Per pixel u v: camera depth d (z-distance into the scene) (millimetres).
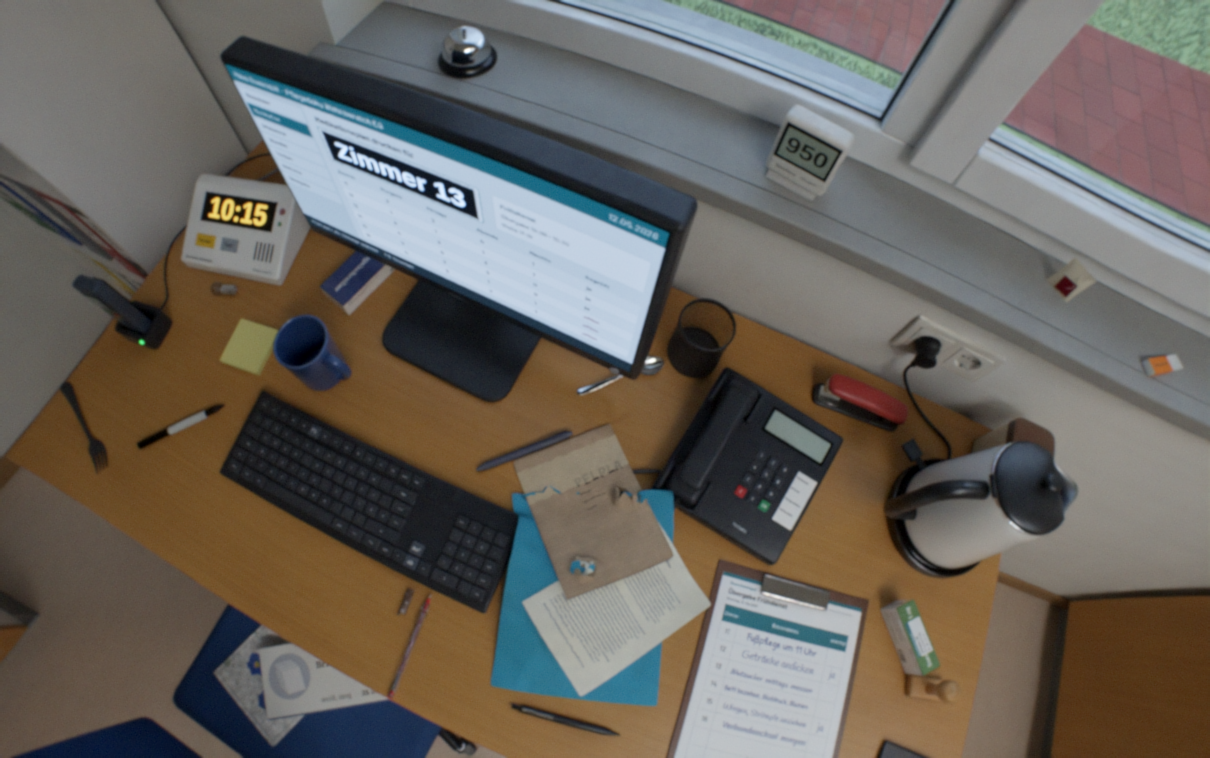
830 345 935
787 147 667
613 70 771
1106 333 684
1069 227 647
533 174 492
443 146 507
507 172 503
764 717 699
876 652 746
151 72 824
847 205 713
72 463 729
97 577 1297
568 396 854
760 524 778
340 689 856
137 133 847
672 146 721
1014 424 787
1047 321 679
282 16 738
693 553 782
